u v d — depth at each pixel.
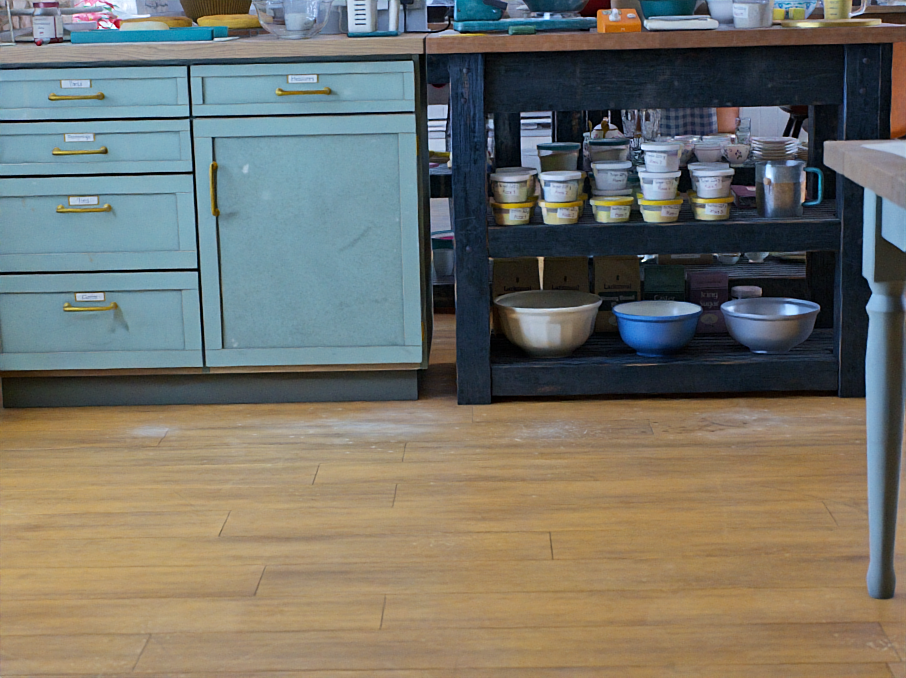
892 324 3.059
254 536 3.608
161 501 3.867
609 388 4.653
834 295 4.668
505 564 3.399
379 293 4.610
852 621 3.062
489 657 2.939
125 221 4.586
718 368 4.636
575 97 4.519
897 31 4.420
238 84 4.510
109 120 5.008
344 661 2.938
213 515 3.757
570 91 4.516
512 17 5.989
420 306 4.607
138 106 4.519
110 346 4.652
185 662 2.951
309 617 3.143
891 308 3.049
